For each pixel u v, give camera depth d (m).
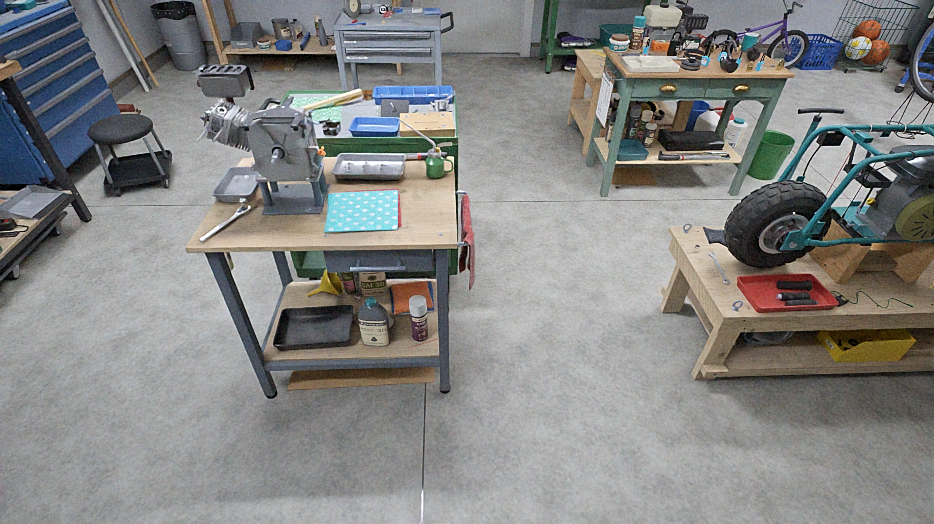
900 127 1.692
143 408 1.931
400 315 2.051
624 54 2.823
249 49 4.632
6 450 1.788
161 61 4.872
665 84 2.717
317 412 1.932
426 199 1.662
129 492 1.680
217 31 4.519
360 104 2.151
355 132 1.886
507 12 5.118
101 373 2.054
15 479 1.707
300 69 4.897
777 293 1.843
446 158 1.866
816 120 2.853
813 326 1.835
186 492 1.684
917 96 4.647
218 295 2.422
